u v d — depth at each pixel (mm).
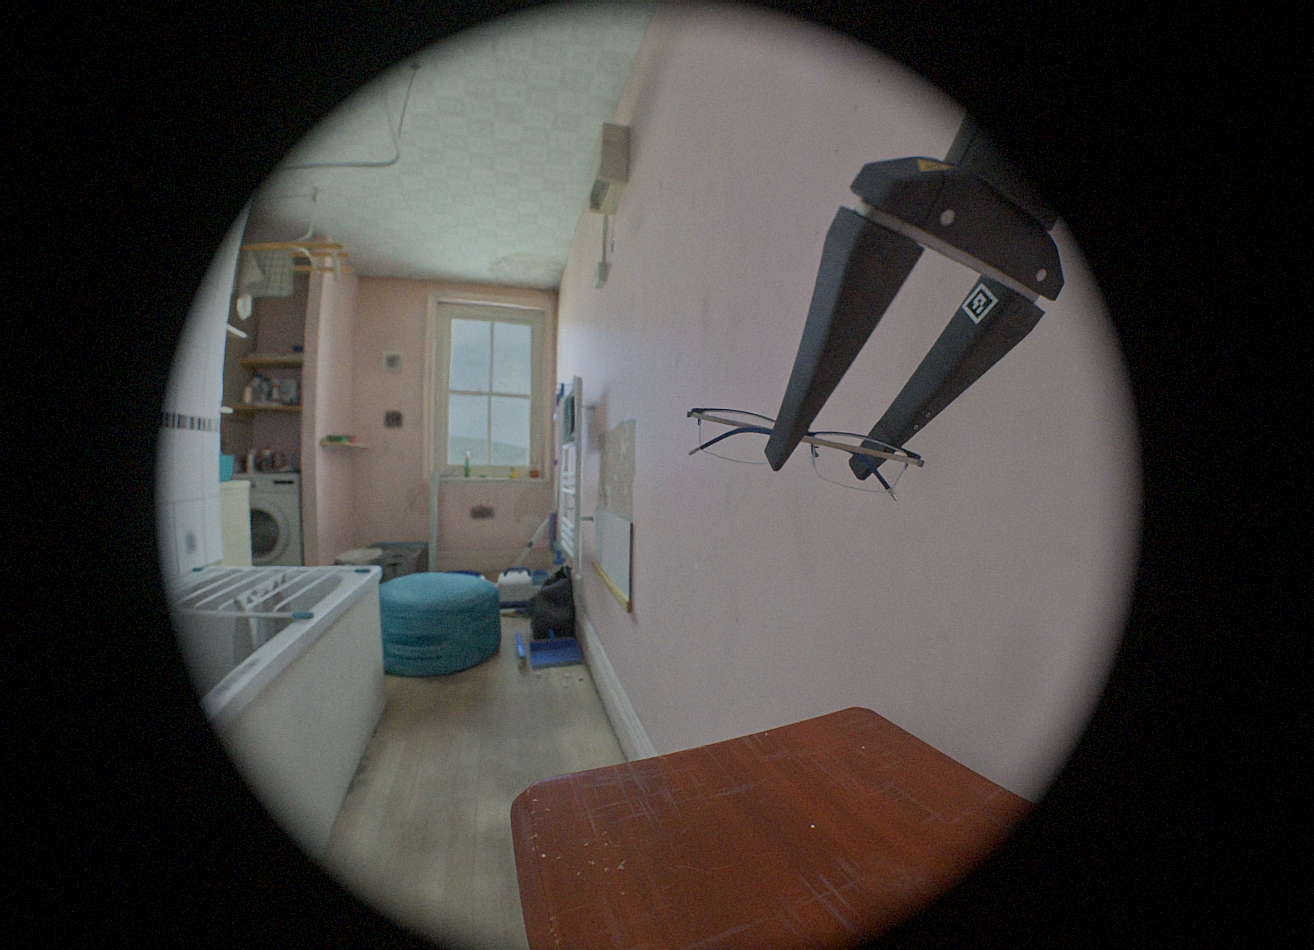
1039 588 295
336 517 3145
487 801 1155
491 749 1400
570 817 268
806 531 573
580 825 262
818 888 211
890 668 434
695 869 229
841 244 159
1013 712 305
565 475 2345
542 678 1933
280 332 3210
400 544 3538
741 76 705
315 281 2679
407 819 1046
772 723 638
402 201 2373
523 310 3921
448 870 900
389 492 3581
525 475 4027
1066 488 277
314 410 2746
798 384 211
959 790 280
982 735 329
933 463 391
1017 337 192
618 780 308
